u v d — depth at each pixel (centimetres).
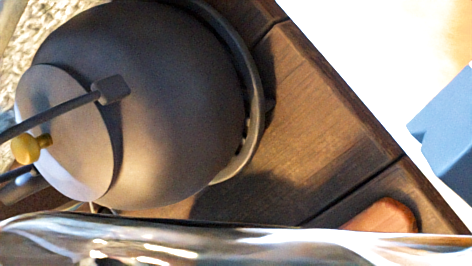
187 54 43.1
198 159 44.2
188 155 43.5
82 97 39.3
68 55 43.1
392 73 34.2
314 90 46.0
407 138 35.0
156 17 44.1
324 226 49.8
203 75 43.3
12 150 42.4
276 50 46.8
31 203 64.2
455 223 43.6
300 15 36.4
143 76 41.5
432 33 26.0
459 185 5.9
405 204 44.6
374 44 34.2
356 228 46.5
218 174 51.8
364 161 45.5
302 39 46.4
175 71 42.3
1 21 44.9
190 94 42.5
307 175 49.1
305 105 46.9
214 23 46.5
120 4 45.4
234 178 53.9
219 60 45.2
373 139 44.5
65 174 44.2
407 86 33.9
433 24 25.5
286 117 48.4
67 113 41.7
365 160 45.4
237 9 47.6
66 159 43.4
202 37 45.2
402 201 44.7
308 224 50.8
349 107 44.9
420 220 44.3
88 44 42.5
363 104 45.8
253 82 46.3
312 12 35.8
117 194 45.1
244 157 49.4
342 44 35.4
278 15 46.8
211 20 46.6
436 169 5.9
